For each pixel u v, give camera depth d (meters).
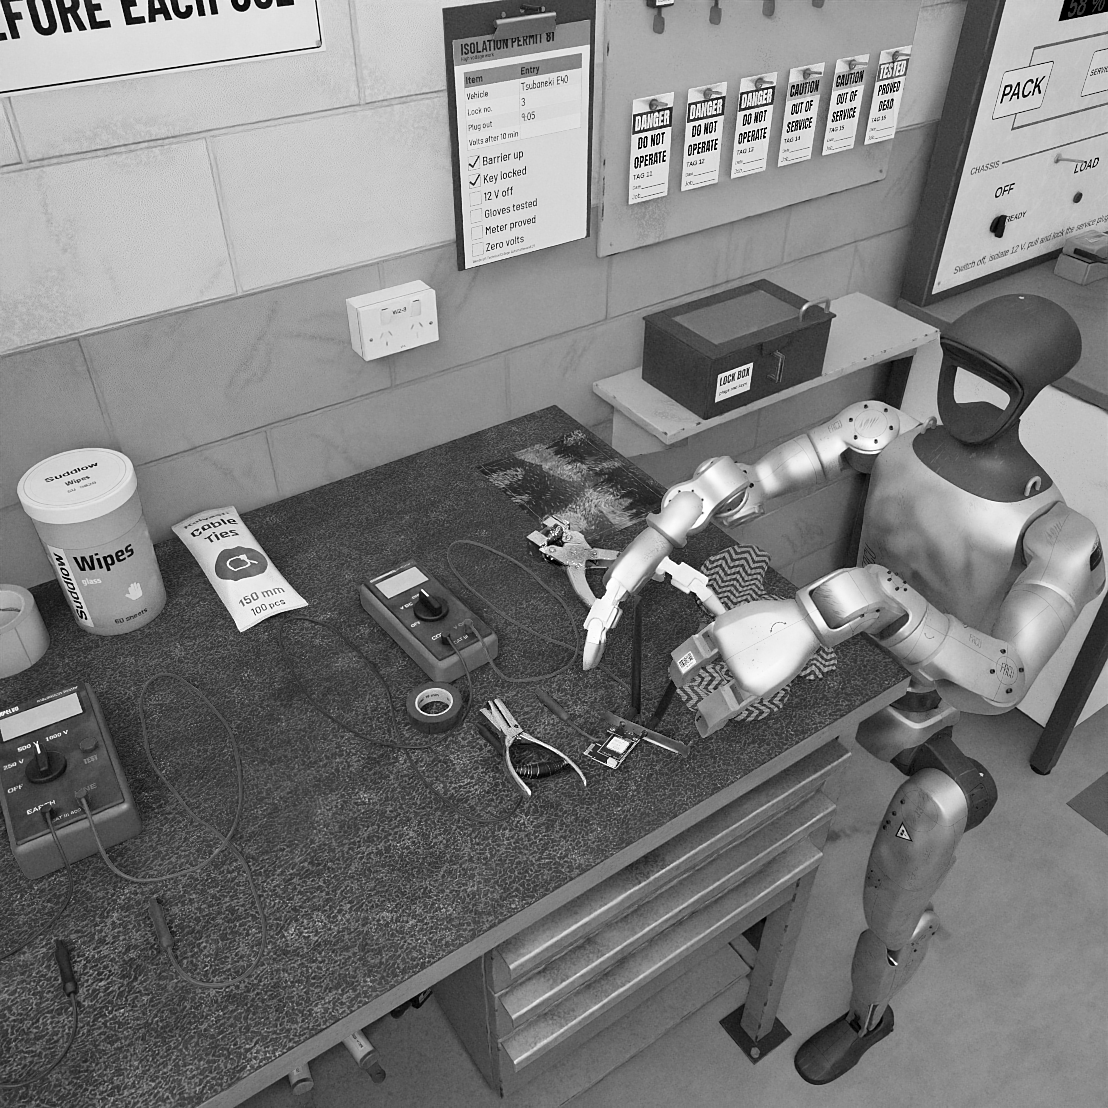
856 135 1.788
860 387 2.236
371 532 1.414
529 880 0.986
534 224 1.474
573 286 1.620
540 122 1.391
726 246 1.769
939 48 1.812
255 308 1.333
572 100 1.401
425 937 0.939
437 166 1.374
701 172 1.597
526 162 1.411
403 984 0.910
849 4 1.621
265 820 1.039
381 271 1.410
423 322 1.438
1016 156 1.928
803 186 1.780
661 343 1.675
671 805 1.056
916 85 1.829
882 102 1.748
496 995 1.097
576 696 1.175
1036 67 1.821
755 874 1.335
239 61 1.162
